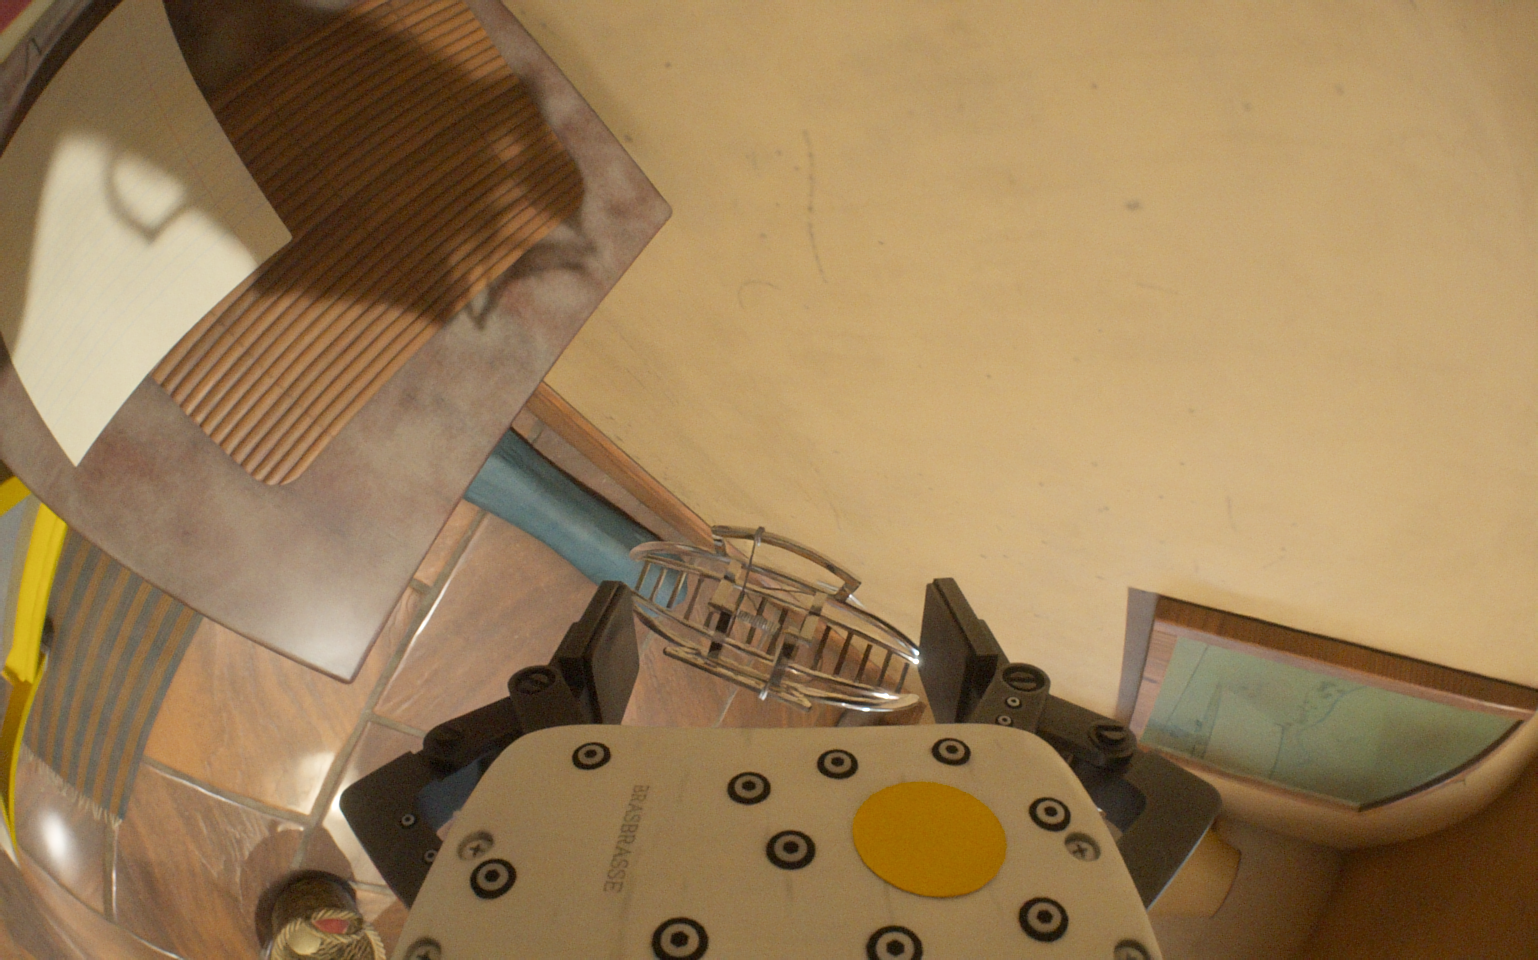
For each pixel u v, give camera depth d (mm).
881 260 335
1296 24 92
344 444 237
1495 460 126
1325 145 123
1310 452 249
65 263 113
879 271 344
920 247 309
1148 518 408
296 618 229
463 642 1085
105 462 151
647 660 1461
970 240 285
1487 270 77
